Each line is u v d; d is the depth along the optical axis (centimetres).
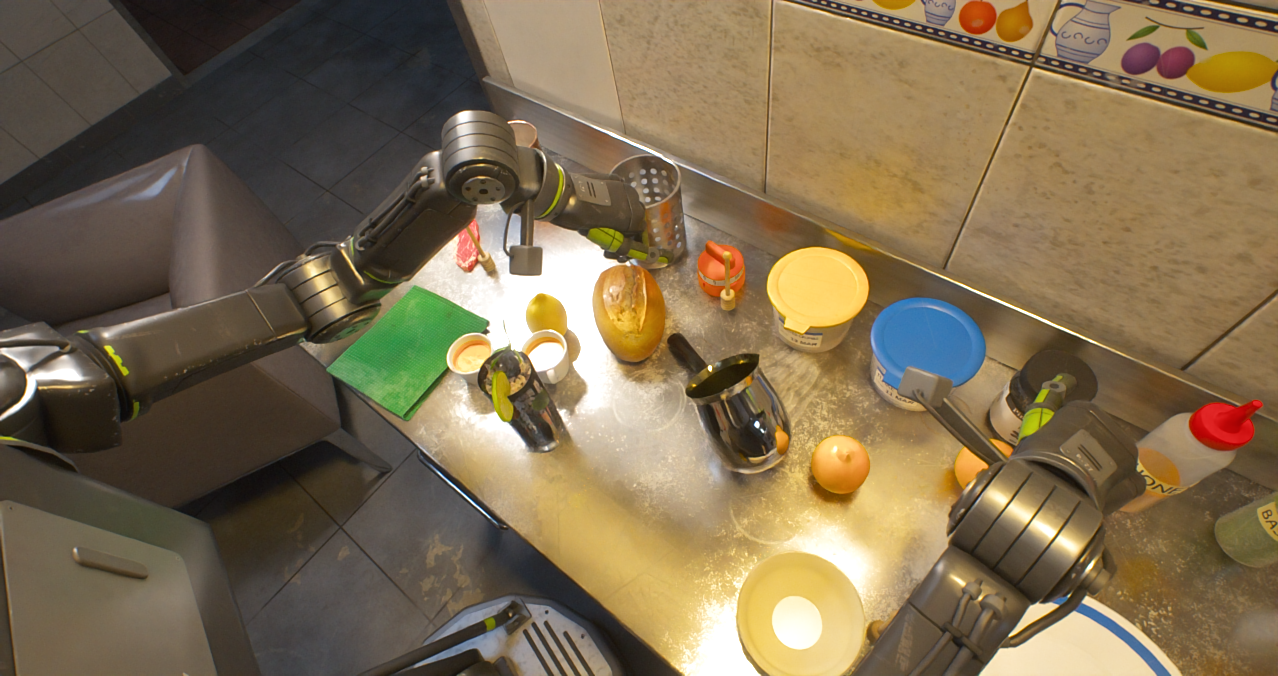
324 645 155.3
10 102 259.8
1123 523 64.2
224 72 310.4
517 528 72.9
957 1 51.2
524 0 86.7
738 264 83.7
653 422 77.7
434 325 89.9
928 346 69.2
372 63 295.9
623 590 67.5
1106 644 58.0
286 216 245.0
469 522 167.2
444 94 274.2
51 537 38.4
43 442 48.1
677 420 77.4
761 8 63.5
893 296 79.0
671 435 76.5
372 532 169.5
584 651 123.2
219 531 176.0
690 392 69.7
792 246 84.7
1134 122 49.4
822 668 59.2
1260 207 48.2
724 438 65.7
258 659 155.7
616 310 78.1
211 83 306.5
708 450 74.8
